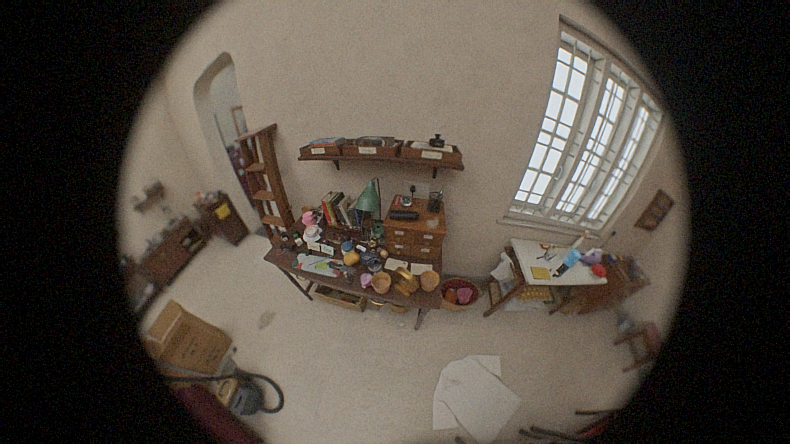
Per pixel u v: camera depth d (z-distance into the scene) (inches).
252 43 16.42
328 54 20.95
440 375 34.65
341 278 30.86
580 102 17.45
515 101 21.64
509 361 35.42
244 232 72.13
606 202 30.28
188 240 48.73
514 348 38.60
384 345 42.47
